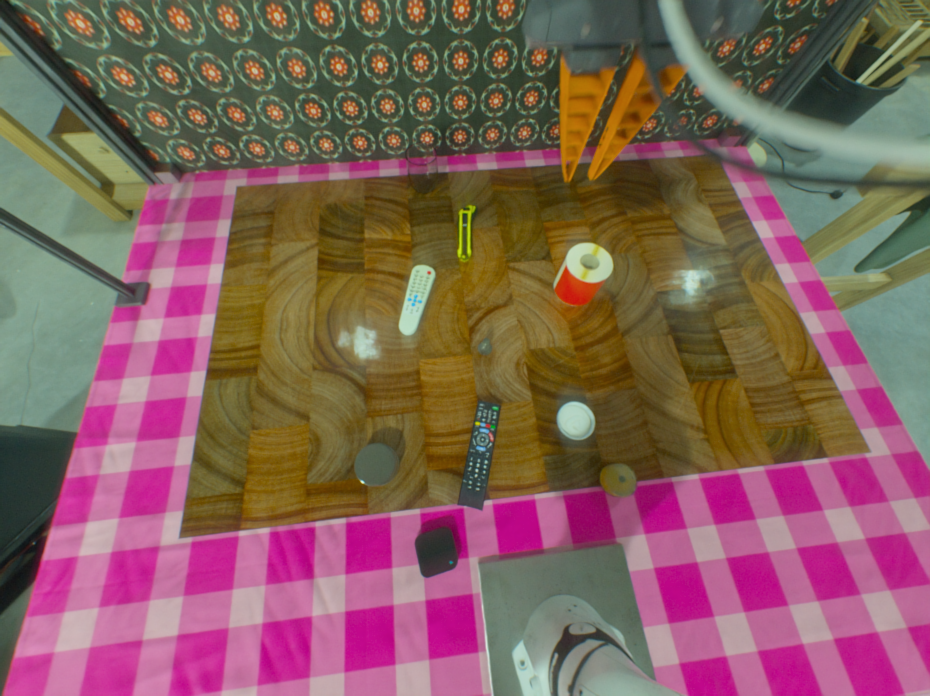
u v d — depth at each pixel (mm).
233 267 836
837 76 1860
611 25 223
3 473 1068
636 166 986
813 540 646
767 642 588
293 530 634
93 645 568
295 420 706
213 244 860
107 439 686
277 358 754
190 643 571
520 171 969
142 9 633
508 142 968
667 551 634
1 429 998
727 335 796
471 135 935
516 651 559
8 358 1596
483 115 888
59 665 558
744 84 889
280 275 830
